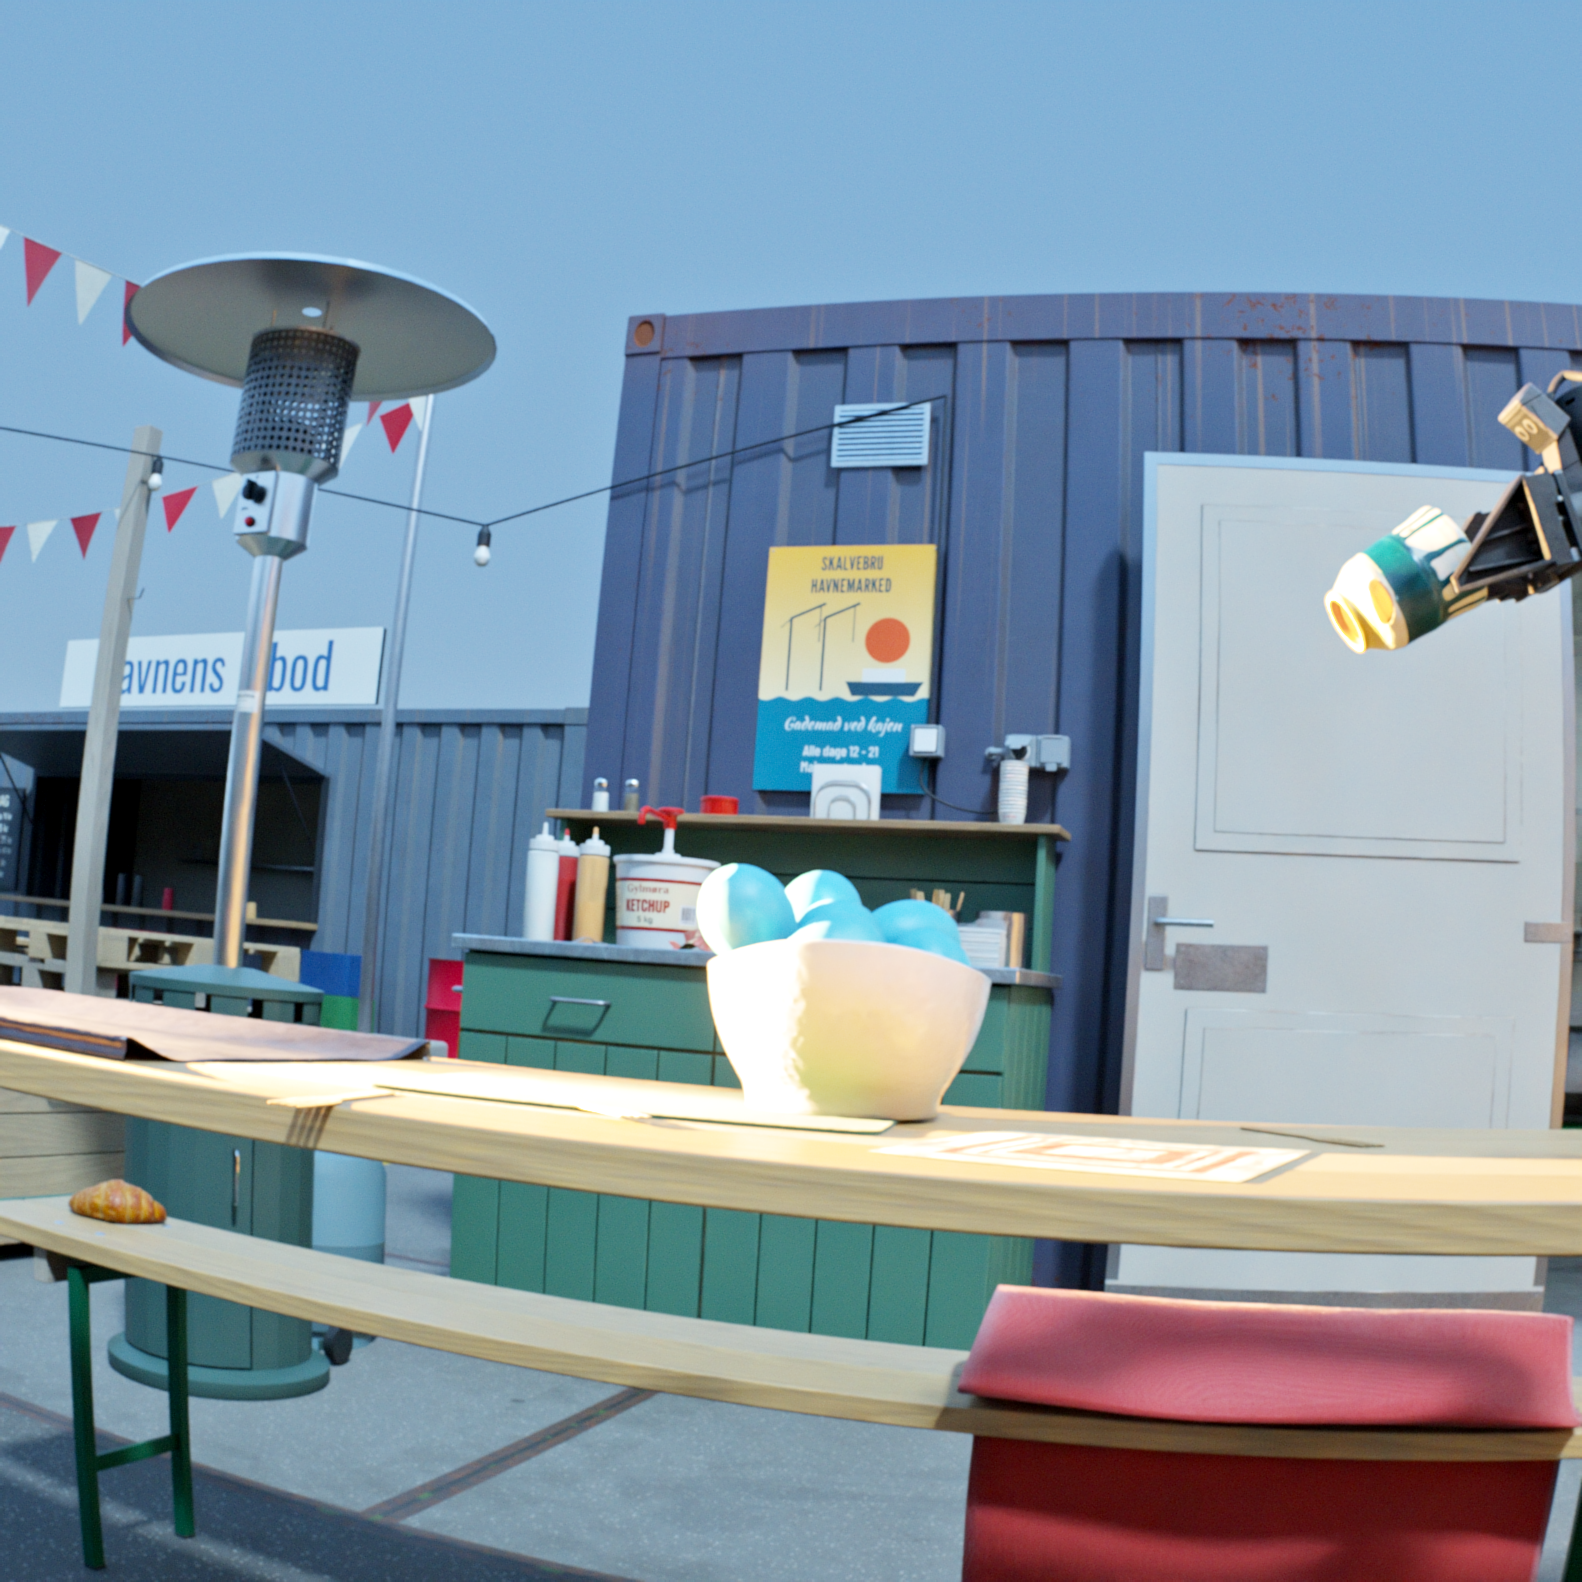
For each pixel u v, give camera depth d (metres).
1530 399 1.069
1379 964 3.336
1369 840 3.370
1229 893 3.419
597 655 4.039
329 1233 3.146
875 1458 2.750
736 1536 2.258
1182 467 3.554
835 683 3.857
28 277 5.594
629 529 4.062
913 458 3.869
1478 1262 3.205
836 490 3.941
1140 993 3.430
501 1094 1.011
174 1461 1.914
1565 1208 0.673
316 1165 3.160
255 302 3.010
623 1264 3.211
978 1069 3.066
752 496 3.984
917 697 3.797
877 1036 0.991
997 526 3.800
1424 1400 1.295
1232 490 3.525
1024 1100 3.293
